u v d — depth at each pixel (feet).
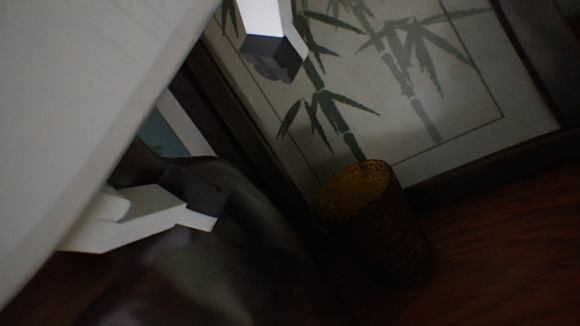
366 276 0.945
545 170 0.885
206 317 0.386
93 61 0.201
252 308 0.418
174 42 0.237
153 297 0.361
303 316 0.466
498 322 0.672
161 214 0.300
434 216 0.973
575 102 0.811
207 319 0.386
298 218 1.135
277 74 0.397
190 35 0.246
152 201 0.315
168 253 0.377
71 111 0.200
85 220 0.249
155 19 0.222
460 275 0.781
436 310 0.750
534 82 0.830
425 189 0.973
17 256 0.205
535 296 0.676
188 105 1.218
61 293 0.364
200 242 0.399
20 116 0.185
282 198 1.129
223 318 0.395
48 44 0.185
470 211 0.910
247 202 0.488
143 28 0.217
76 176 0.211
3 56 0.177
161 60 0.233
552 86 0.810
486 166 0.904
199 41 1.049
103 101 0.211
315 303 0.493
